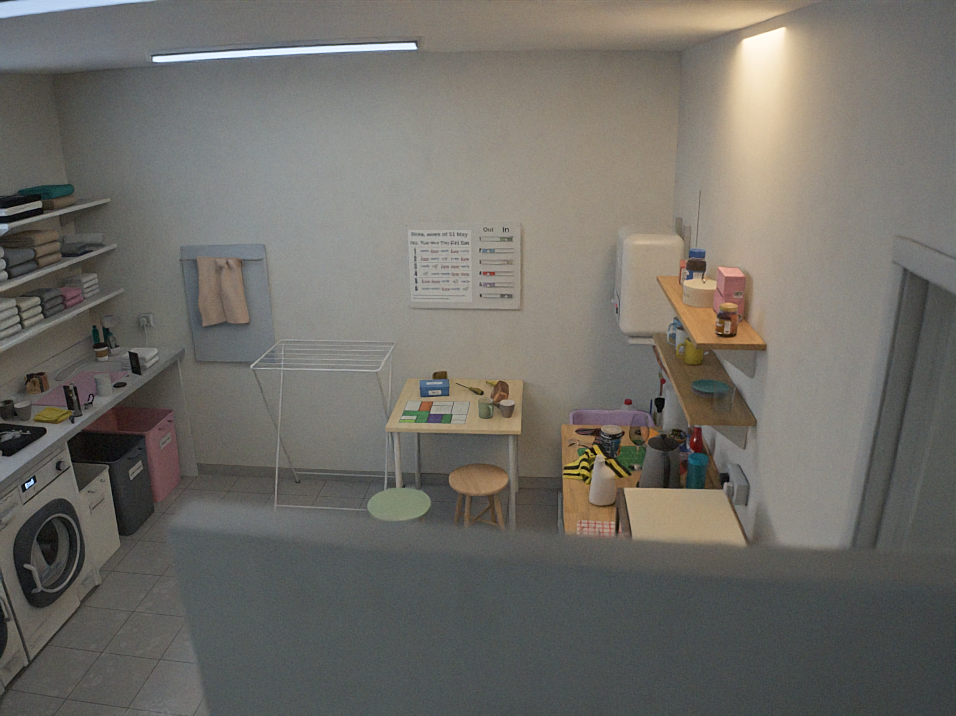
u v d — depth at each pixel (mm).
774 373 2131
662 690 510
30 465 3026
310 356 4412
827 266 1721
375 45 2838
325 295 4272
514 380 4322
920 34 1235
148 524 4172
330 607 531
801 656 482
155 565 3790
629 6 1957
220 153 4040
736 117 2581
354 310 4288
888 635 466
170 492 4530
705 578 473
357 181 4030
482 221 4046
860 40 1499
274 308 4328
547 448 4481
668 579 477
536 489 4558
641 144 3831
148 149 4065
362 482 4661
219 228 4190
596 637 502
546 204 3984
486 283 4139
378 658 541
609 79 3734
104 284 4373
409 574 509
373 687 552
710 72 2996
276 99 3913
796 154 1941
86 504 3609
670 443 2668
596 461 2636
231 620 552
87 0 1264
